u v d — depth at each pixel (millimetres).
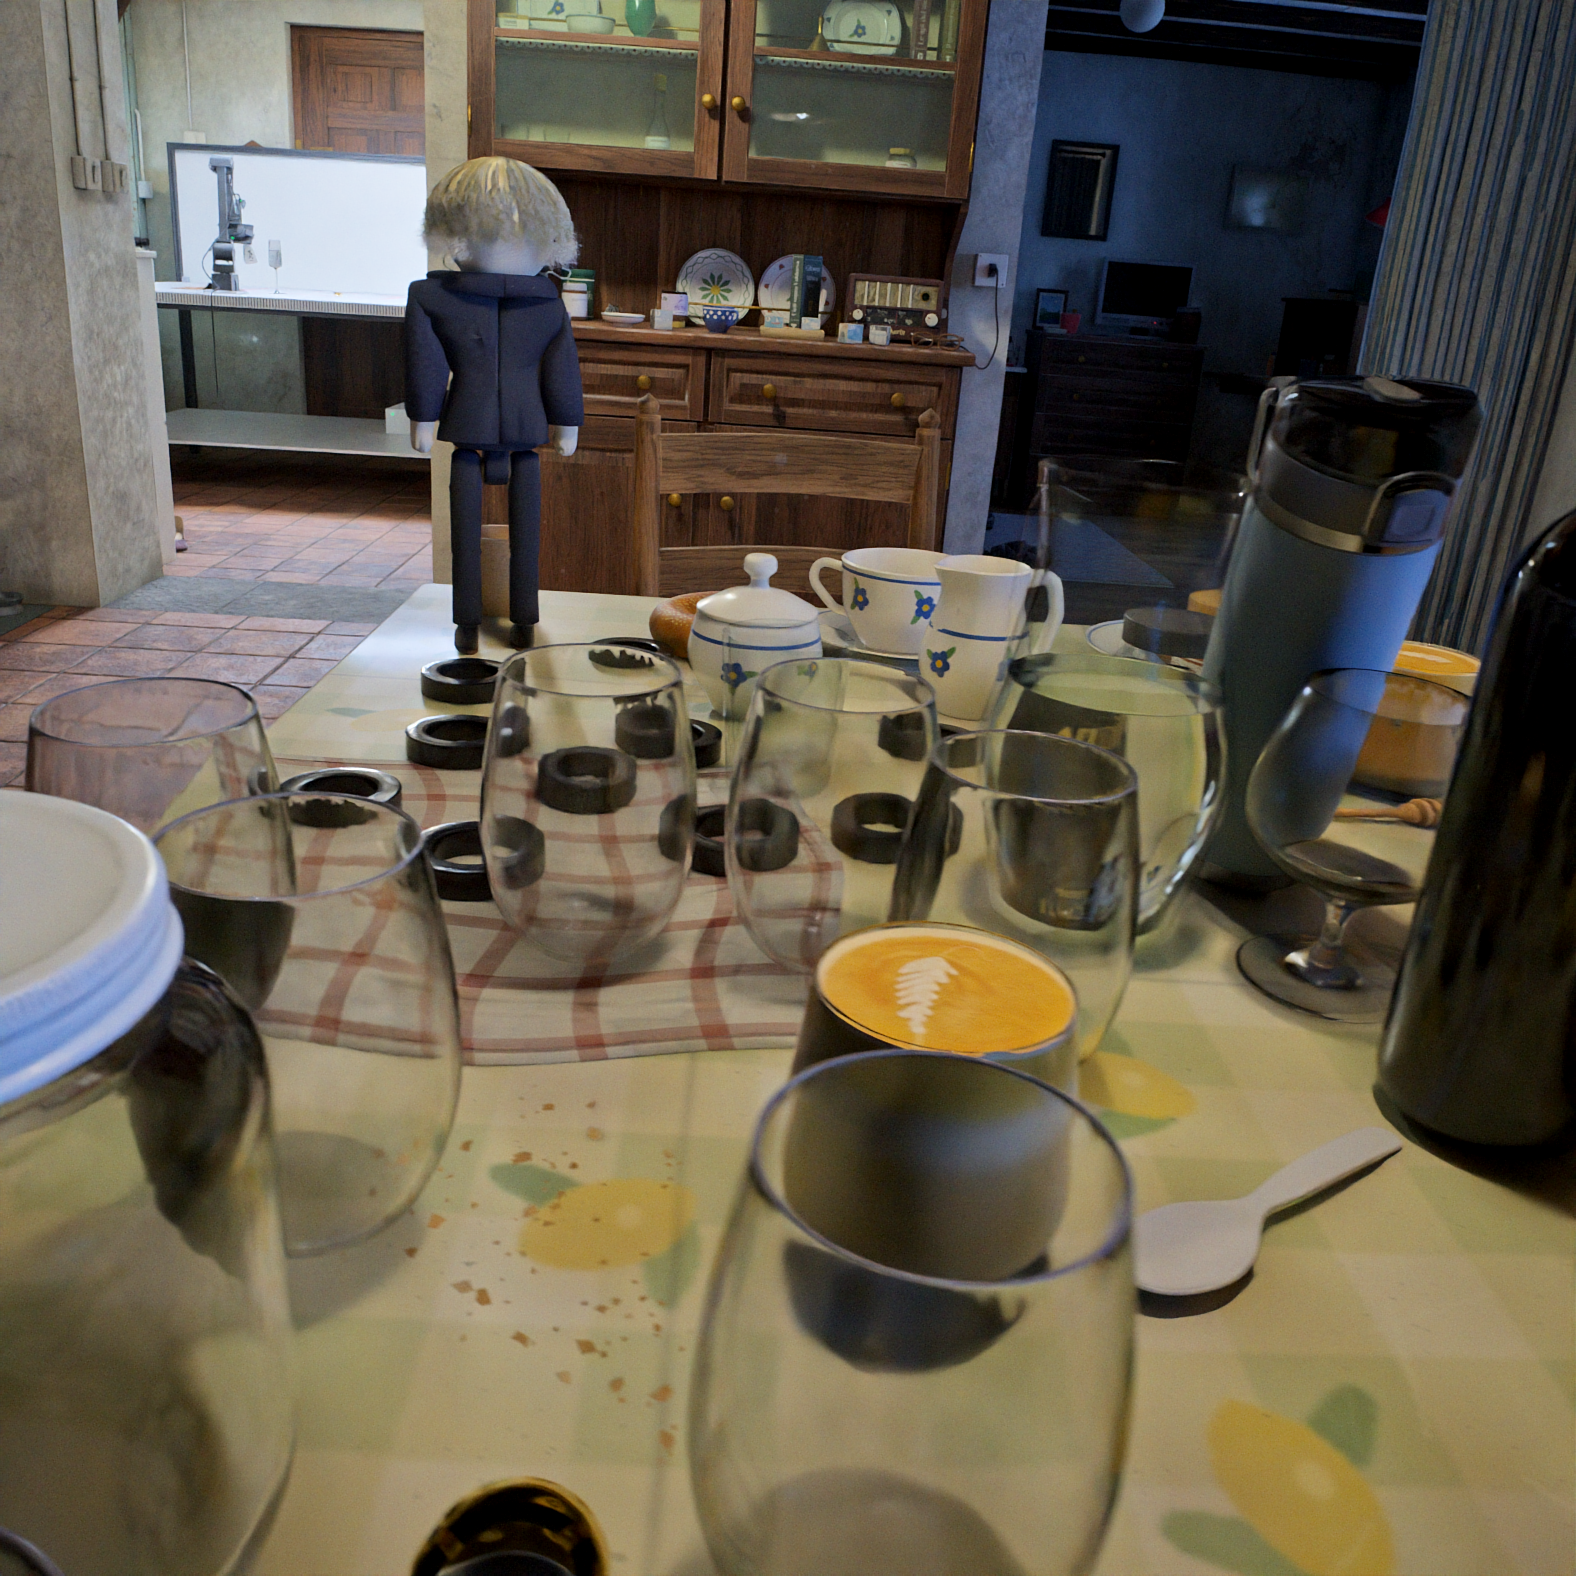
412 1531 296
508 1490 280
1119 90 6494
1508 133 3658
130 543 4053
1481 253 3773
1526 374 3900
